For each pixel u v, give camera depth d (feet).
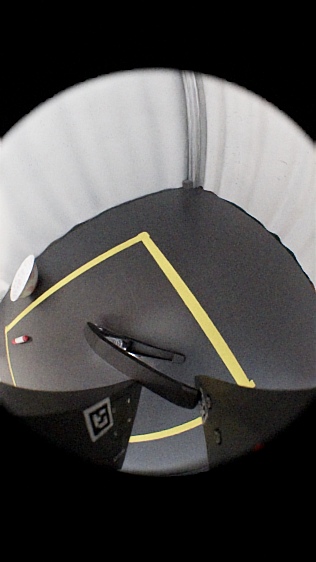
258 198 0.819
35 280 0.767
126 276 0.773
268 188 0.628
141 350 0.525
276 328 0.445
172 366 0.472
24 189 0.452
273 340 0.412
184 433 0.194
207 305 0.619
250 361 0.396
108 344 0.291
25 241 0.837
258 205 0.877
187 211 1.106
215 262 0.757
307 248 0.478
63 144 0.386
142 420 0.282
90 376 0.442
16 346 0.454
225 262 0.749
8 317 0.635
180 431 0.210
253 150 0.449
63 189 0.810
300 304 0.449
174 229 0.965
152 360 0.498
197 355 0.486
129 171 1.052
